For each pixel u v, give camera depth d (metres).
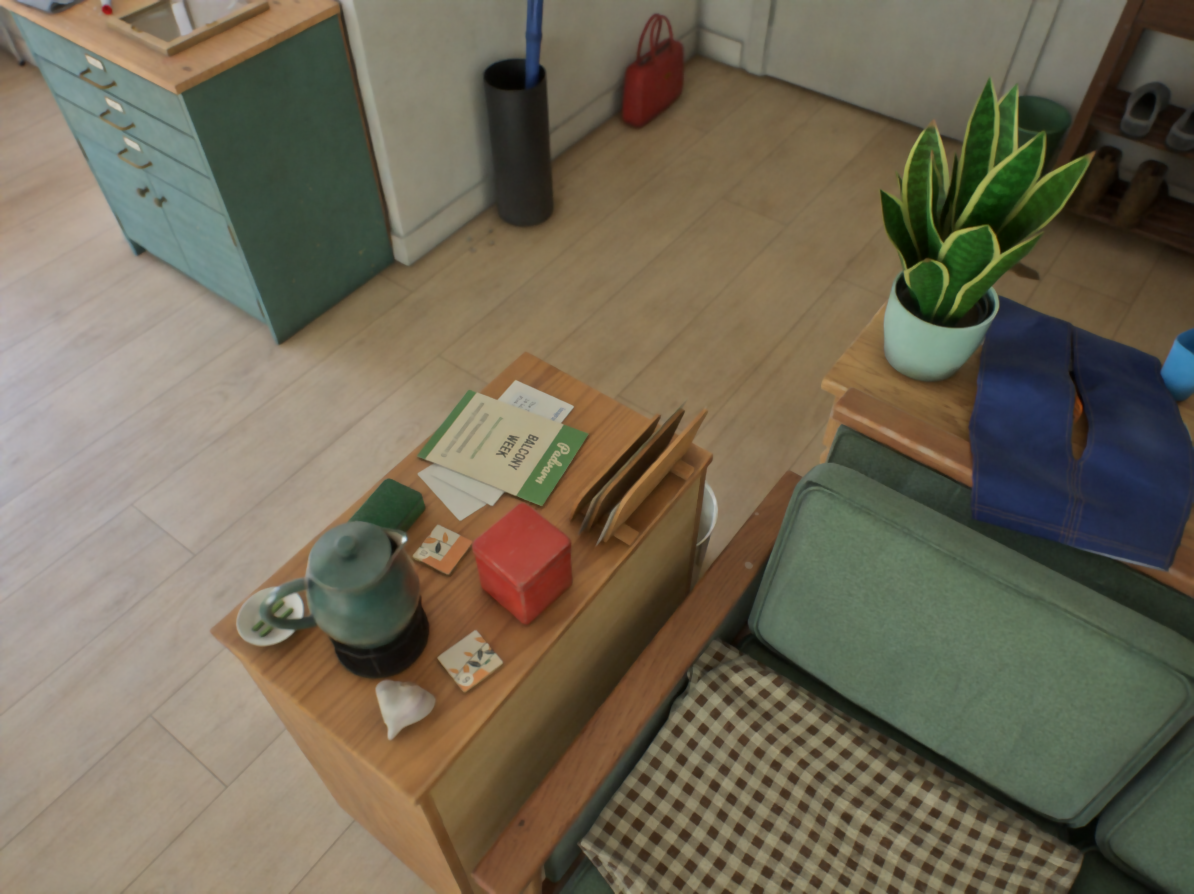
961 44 2.953
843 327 2.587
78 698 1.899
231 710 1.878
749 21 3.360
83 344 2.565
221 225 2.279
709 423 2.363
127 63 2.010
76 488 2.244
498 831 1.374
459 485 1.311
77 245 2.845
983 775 1.305
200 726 1.858
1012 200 1.191
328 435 2.347
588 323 2.606
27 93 3.413
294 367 2.503
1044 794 1.258
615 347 2.543
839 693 1.434
